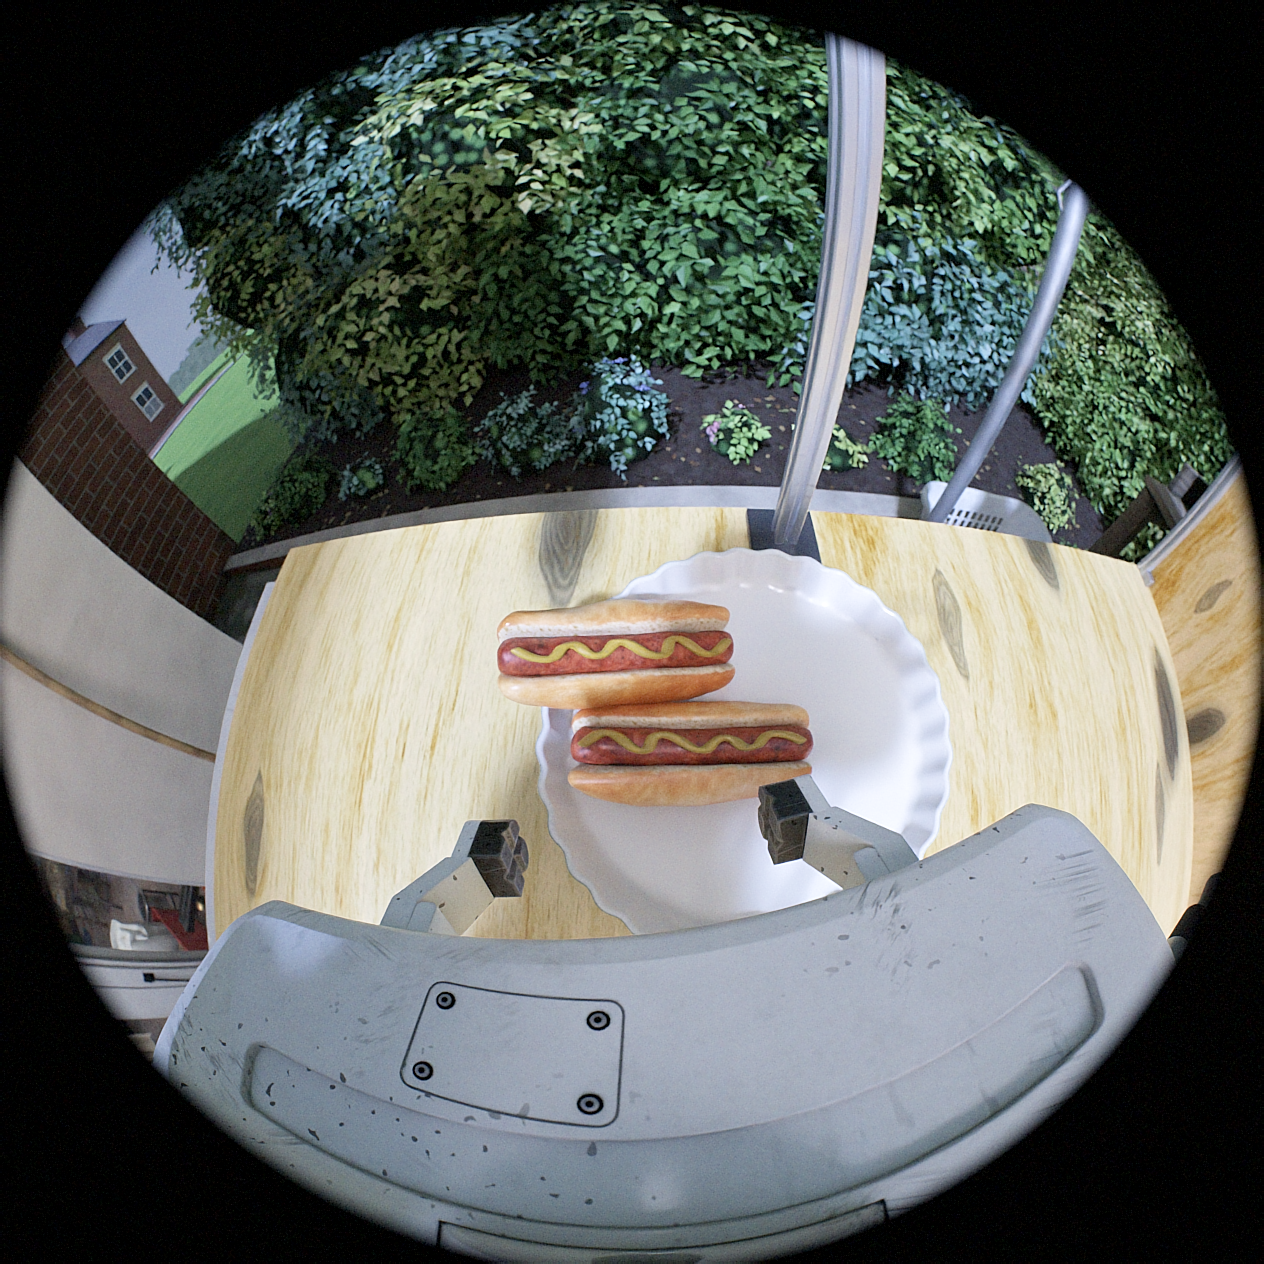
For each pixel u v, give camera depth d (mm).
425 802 282
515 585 354
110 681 357
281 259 843
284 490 1432
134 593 429
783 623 302
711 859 239
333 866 261
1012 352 947
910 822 222
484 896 93
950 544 324
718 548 346
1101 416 797
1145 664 219
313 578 402
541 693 229
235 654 762
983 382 1287
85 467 489
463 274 1213
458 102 418
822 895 217
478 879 92
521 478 1417
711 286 1079
